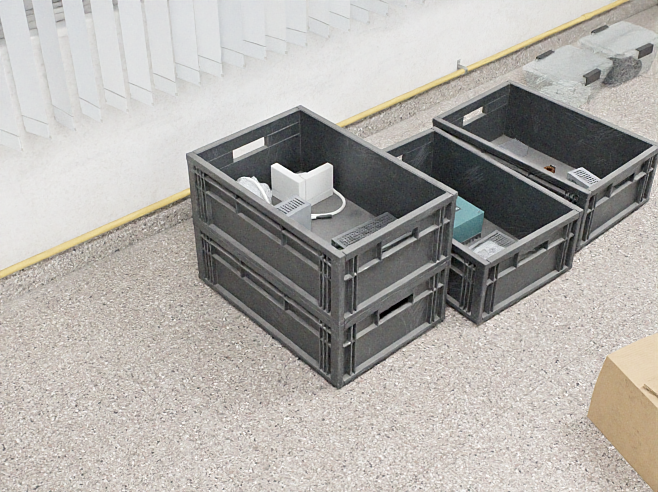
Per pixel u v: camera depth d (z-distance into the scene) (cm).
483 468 218.7
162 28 247.4
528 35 377.5
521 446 224.0
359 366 241.5
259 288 249.3
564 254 269.9
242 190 233.2
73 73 246.5
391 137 337.4
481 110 353.3
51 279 271.5
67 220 267.4
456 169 297.2
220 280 265.8
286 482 215.3
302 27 278.6
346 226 256.3
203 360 246.8
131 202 280.0
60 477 216.2
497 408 233.6
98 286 270.7
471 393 237.7
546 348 250.8
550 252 266.4
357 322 232.0
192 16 249.1
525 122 326.5
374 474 217.2
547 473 217.6
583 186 292.3
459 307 259.9
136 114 266.2
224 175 238.5
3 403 234.4
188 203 293.6
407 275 237.6
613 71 370.6
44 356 247.8
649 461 212.1
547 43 386.6
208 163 243.0
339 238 243.6
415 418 230.9
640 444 213.6
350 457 221.2
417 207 244.5
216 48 260.8
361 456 221.4
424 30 333.1
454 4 337.5
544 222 275.2
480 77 366.3
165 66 254.4
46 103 245.3
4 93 224.9
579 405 234.5
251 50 273.9
